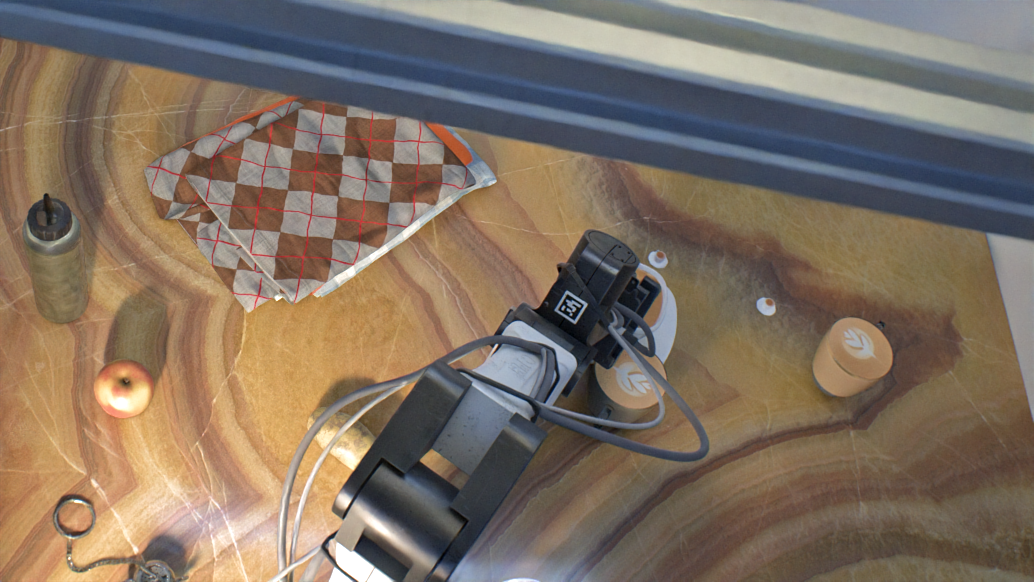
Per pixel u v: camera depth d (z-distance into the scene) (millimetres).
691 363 1218
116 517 1042
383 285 1256
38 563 1002
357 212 1291
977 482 1136
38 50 1452
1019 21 1266
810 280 1311
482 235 1317
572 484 1108
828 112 206
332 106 1392
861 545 1079
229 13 217
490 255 1298
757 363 1224
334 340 1202
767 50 222
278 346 1190
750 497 1110
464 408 725
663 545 1068
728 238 1345
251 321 1208
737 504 1103
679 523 1085
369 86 225
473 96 223
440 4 212
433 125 1386
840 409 1190
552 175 1390
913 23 1303
